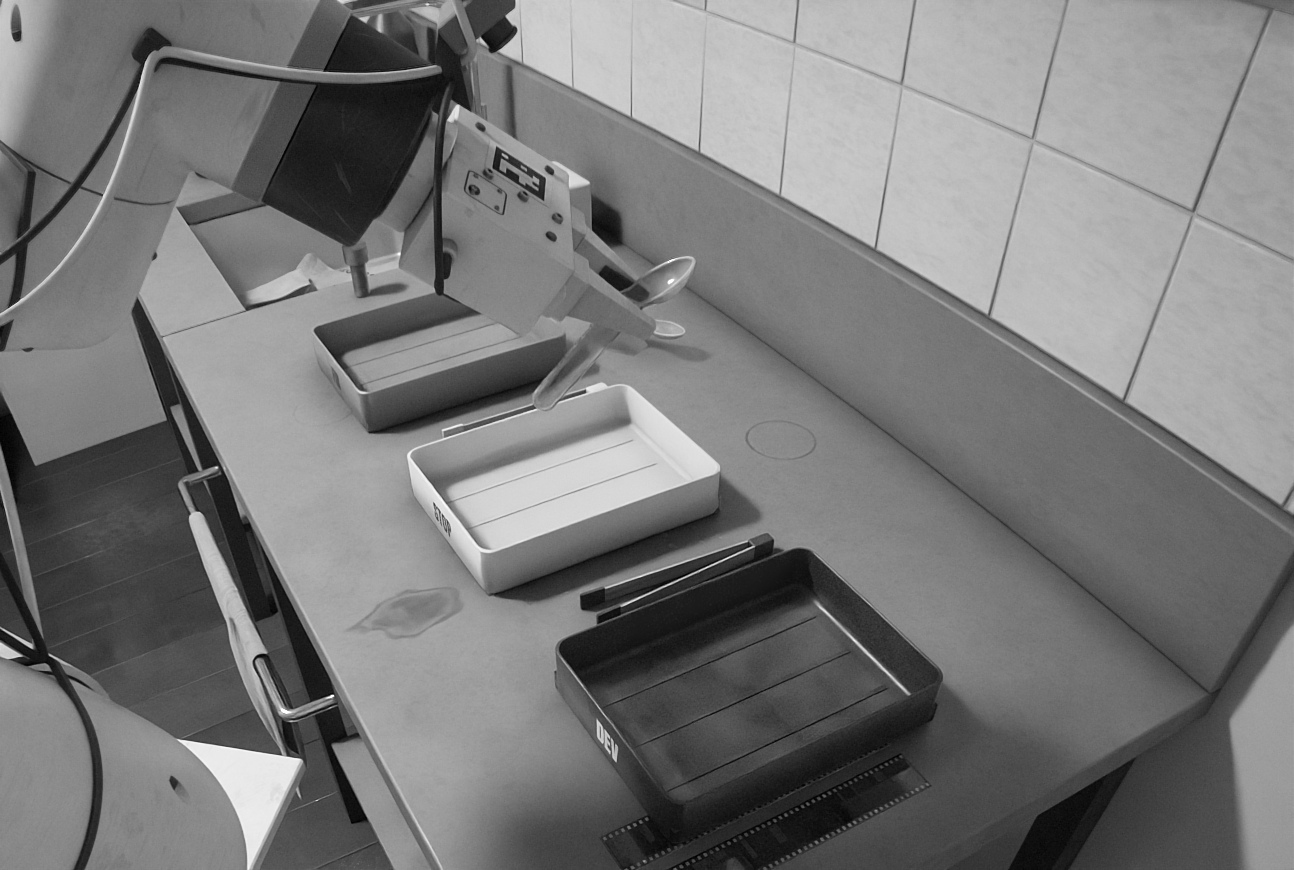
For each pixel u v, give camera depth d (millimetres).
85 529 2416
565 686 756
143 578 2283
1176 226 647
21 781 335
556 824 707
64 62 395
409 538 912
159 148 438
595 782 729
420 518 930
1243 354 643
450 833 705
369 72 432
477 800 722
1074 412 779
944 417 917
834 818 703
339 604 858
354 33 431
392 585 871
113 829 377
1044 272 765
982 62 727
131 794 390
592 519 849
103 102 409
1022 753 734
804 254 994
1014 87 712
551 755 746
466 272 484
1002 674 786
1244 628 713
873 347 963
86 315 488
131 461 2598
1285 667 715
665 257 1225
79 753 366
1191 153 615
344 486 967
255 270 1606
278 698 865
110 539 2384
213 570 979
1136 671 784
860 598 777
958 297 859
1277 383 630
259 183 454
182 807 422
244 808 705
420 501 930
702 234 1135
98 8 383
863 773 727
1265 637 721
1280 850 778
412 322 1138
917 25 763
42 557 2354
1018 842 1097
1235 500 679
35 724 349
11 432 2733
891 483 947
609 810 713
